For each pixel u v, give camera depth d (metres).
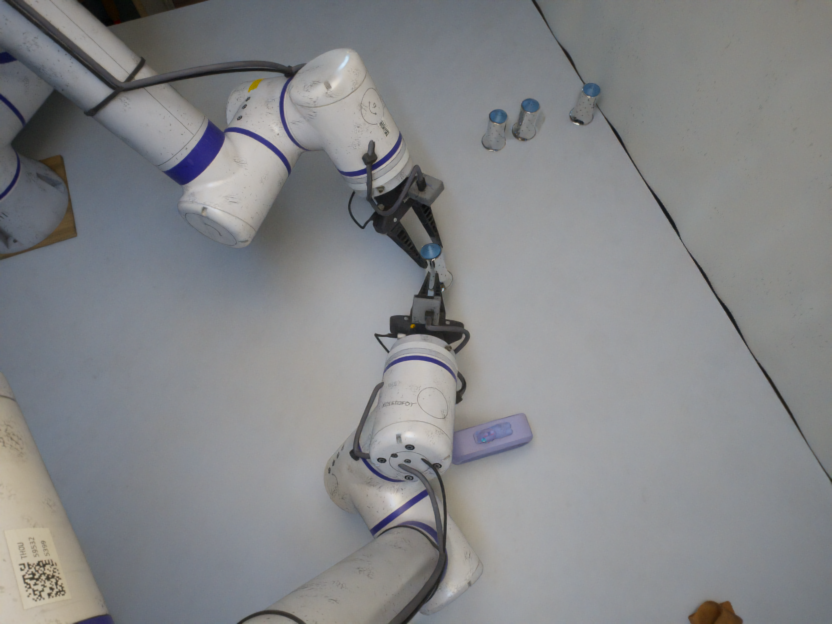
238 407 0.962
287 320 1.021
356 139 0.697
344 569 0.477
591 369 0.991
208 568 0.871
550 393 0.975
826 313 0.821
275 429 0.949
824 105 0.716
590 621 0.848
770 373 0.984
